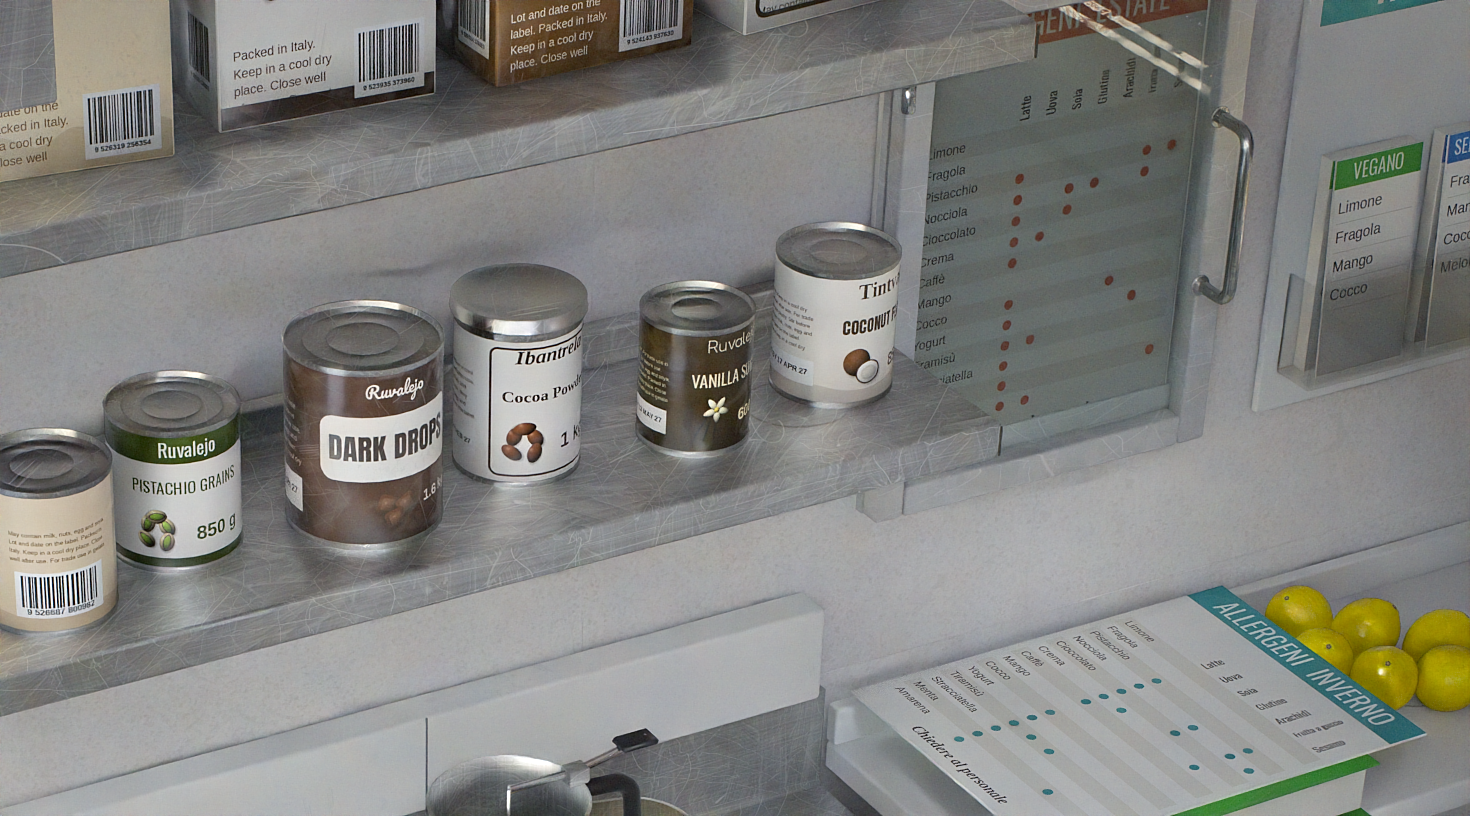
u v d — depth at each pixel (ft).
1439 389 12.376
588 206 10.399
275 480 9.996
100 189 8.783
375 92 9.187
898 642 11.754
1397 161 11.633
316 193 8.934
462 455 10.017
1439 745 11.808
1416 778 11.650
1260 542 12.317
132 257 9.787
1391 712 11.579
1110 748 11.387
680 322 10.007
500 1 9.187
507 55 9.272
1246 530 12.259
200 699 10.571
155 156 8.920
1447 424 12.475
